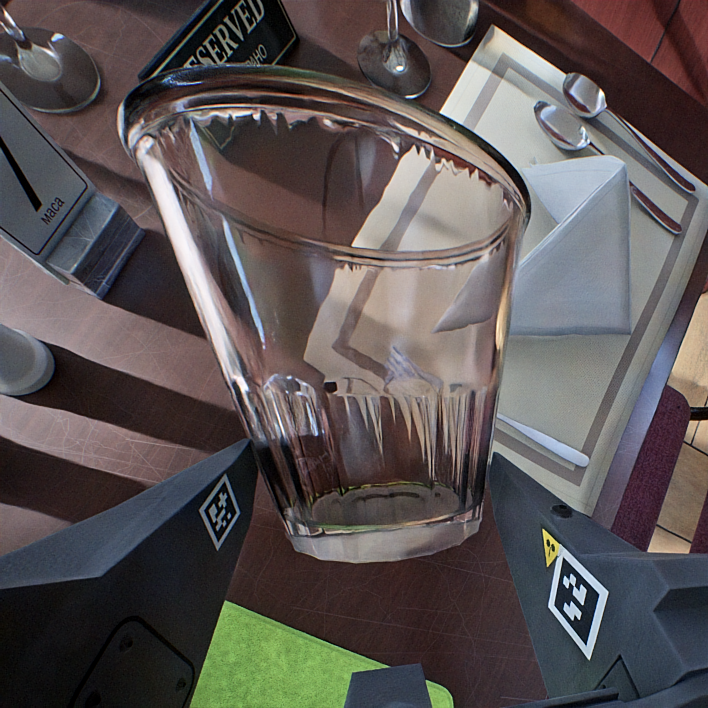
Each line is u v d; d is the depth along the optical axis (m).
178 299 0.309
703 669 0.059
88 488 0.284
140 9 0.320
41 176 0.249
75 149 0.300
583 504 0.381
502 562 0.358
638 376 0.408
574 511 0.101
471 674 0.342
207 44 0.299
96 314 0.294
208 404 0.308
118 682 0.062
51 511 0.277
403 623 0.332
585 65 0.431
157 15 0.323
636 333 0.414
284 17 0.334
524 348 0.380
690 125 0.462
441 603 0.341
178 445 0.300
